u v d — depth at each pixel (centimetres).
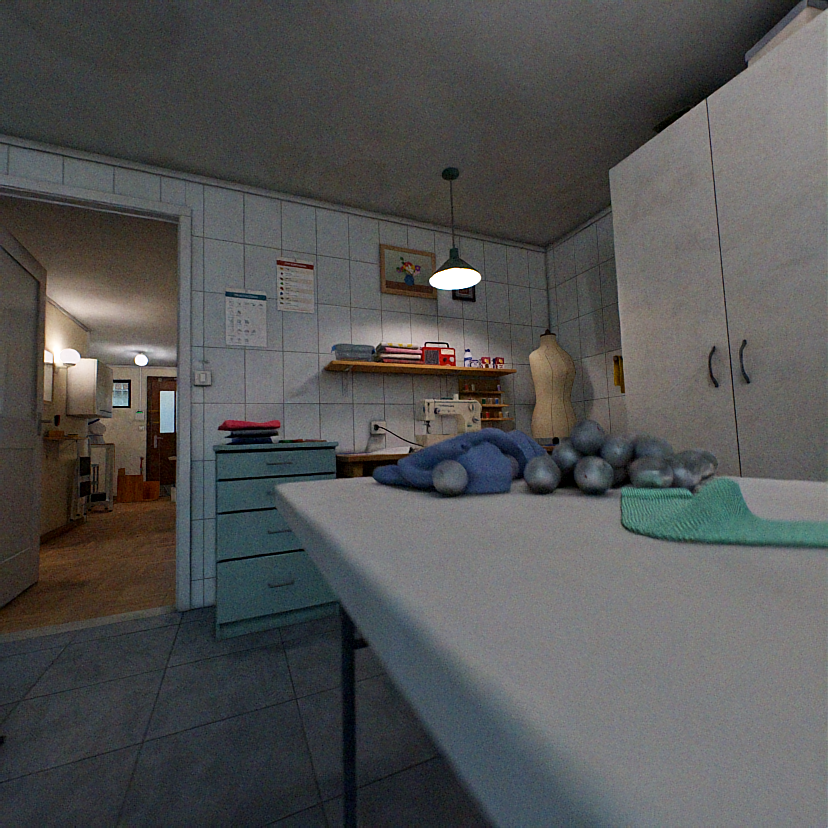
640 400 182.5
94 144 195.3
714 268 154.2
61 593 233.7
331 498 50.6
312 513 40.0
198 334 214.7
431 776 97.1
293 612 182.9
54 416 380.3
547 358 266.1
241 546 173.7
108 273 336.8
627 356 188.5
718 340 153.0
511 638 13.7
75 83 162.7
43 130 185.7
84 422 473.7
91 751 109.2
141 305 413.6
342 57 155.8
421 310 270.5
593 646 13.0
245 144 198.8
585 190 246.2
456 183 235.0
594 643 13.2
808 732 9.0
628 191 187.6
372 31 146.4
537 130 196.6
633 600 16.4
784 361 134.7
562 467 53.5
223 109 177.8
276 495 66.3
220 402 216.5
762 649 12.4
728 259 149.8
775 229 136.7
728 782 7.8
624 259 189.7
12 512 228.3
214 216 222.6
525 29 147.7
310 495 54.3
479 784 11.3
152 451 701.3
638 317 183.3
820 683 10.7
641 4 140.5
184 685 138.2
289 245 238.1
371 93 172.4
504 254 302.9
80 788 97.3
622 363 199.6
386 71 162.4
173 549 327.3
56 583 252.0
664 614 15.1
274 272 233.3
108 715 123.9
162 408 714.2
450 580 19.5
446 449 55.7
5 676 147.9
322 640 166.3
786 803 7.3
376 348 248.4
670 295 169.8
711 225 155.1
